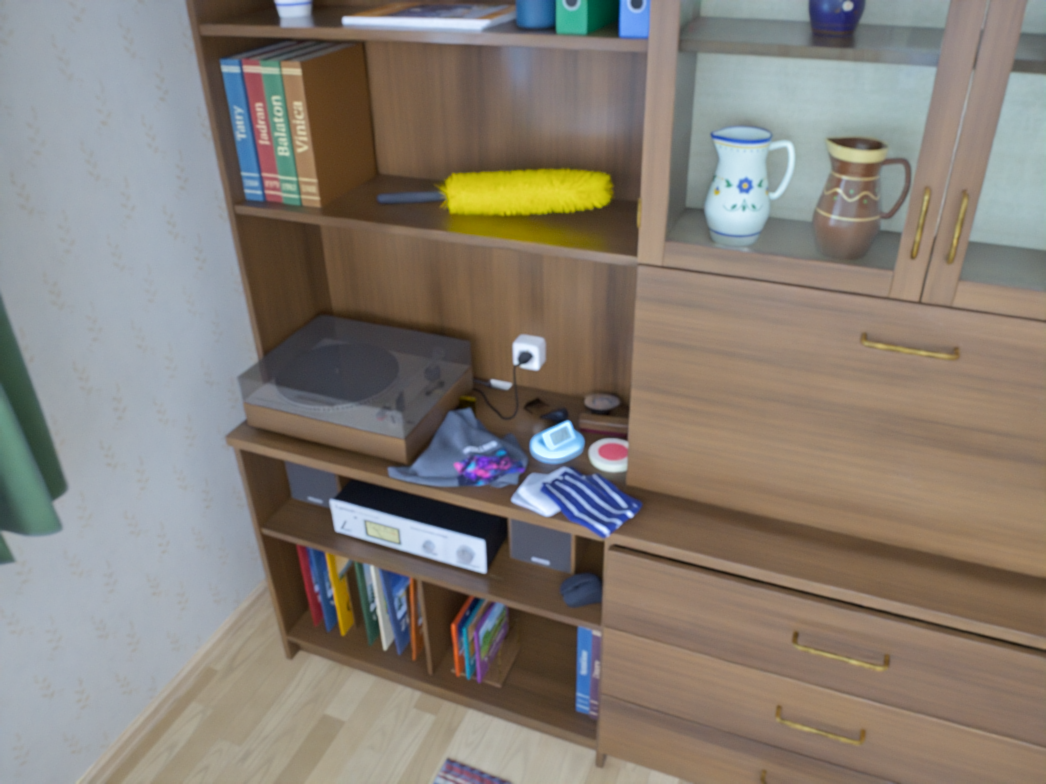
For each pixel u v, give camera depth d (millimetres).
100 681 1935
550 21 1388
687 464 1609
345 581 2202
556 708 2033
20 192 1527
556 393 2029
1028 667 1372
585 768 1999
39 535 1458
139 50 1717
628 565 1607
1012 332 1254
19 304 1569
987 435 1349
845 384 1402
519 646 2193
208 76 1622
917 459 1418
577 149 1709
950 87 1128
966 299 1259
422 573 1908
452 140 1807
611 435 1868
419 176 1883
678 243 1396
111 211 1730
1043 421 1302
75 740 1890
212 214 2011
